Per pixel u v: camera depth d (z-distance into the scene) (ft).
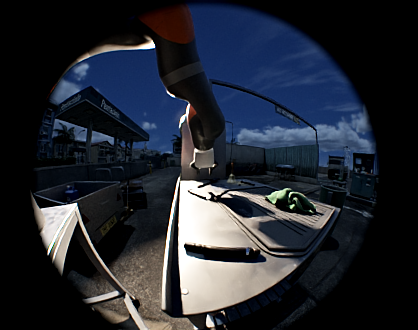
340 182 5.142
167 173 26.079
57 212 0.296
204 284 0.292
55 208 0.315
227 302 0.198
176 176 20.835
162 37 0.273
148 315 0.631
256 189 1.807
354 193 3.243
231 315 0.583
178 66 0.538
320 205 0.798
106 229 2.337
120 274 1.430
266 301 0.682
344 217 2.372
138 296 1.026
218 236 0.644
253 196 1.401
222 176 3.529
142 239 3.184
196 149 1.566
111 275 0.716
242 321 0.615
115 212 3.154
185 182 2.529
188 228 0.735
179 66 0.540
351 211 2.362
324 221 0.501
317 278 0.813
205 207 1.135
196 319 0.254
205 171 3.375
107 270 0.697
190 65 0.561
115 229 3.295
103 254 1.798
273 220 0.746
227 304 0.189
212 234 0.668
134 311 0.460
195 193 1.530
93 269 1.075
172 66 0.529
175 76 0.612
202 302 0.204
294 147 15.882
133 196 6.488
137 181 7.536
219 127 1.060
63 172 3.125
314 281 0.794
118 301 0.651
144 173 23.716
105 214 2.459
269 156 23.480
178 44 0.362
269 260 0.377
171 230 0.556
